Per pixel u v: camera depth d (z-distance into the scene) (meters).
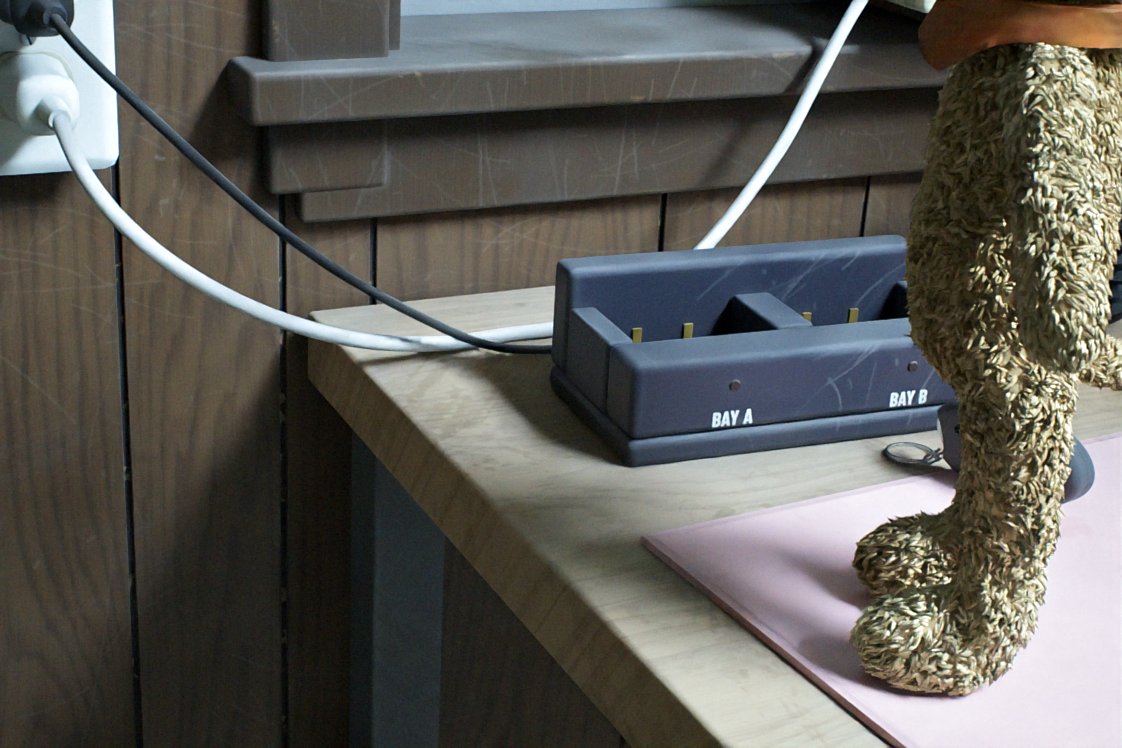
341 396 0.815
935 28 0.502
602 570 0.623
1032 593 0.536
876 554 0.597
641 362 0.689
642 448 0.699
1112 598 0.618
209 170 0.681
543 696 1.004
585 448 0.718
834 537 0.650
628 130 0.881
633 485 0.688
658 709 0.562
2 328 0.790
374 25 0.801
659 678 0.560
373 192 0.832
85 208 0.787
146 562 0.863
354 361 0.794
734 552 0.634
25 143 0.735
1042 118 0.469
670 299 0.760
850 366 0.723
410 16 0.901
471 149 0.847
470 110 0.814
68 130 0.676
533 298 0.882
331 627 0.924
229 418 0.855
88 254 0.795
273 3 0.777
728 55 0.865
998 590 0.536
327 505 0.897
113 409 0.827
